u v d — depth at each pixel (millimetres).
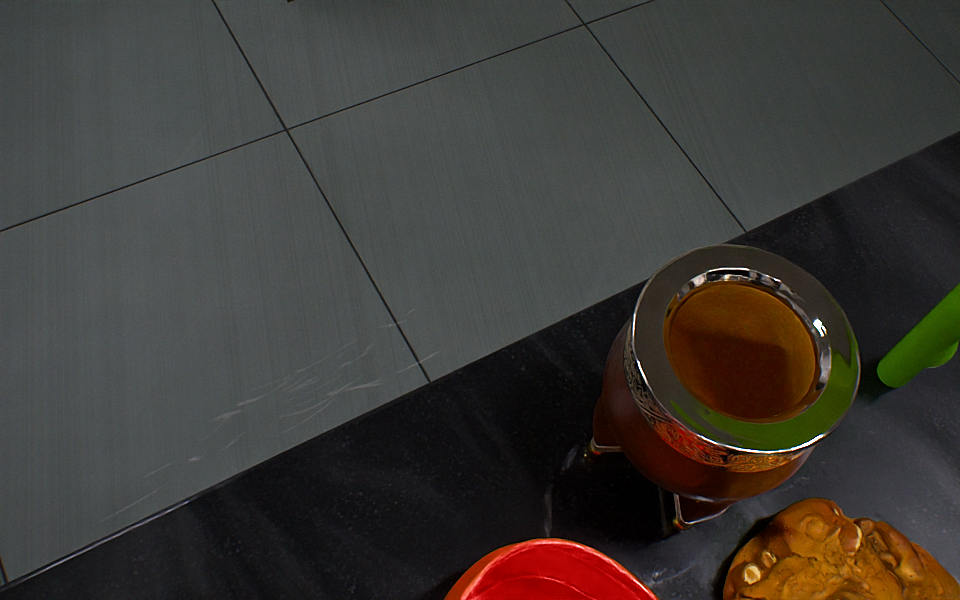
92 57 1611
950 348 444
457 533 421
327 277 1456
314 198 1523
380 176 1560
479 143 1617
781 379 409
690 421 339
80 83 1581
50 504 1242
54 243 1430
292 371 1373
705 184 1632
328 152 1571
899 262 523
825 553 408
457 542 419
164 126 1559
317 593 402
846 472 458
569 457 445
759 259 377
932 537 447
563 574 409
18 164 1490
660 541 430
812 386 356
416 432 442
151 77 1605
